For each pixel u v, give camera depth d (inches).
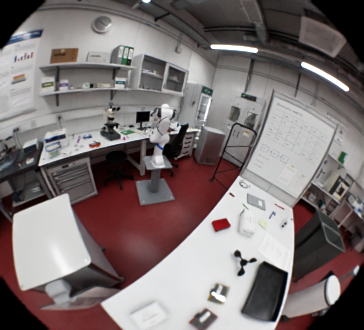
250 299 10.58
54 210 15.77
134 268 34.65
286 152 35.68
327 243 14.80
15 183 30.05
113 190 67.60
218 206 34.43
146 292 12.76
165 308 10.65
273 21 30.30
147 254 41.32
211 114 153.55
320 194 75.44
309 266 19.55
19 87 16.91
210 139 104.11
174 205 68.54
